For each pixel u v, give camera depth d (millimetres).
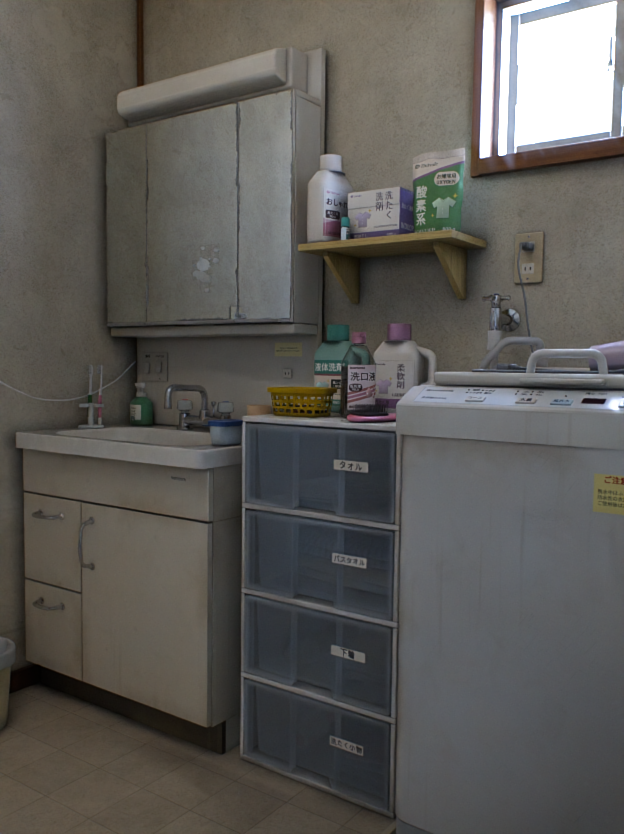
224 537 2119
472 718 1489
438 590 1517
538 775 1419
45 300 2588
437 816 1543
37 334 2569
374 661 2055
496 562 1445
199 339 2707
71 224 2655
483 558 1459
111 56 2756
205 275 2486
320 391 2020
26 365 2542
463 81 2148
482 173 2102
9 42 2437
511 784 1450
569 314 2014
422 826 1564
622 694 1326
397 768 1600
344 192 2236
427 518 1522
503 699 1451
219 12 2635
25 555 2539
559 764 1396
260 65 2313
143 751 2172
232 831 1807
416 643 1551
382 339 2336
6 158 2448
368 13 2308
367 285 2356
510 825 1456
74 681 2517
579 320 2000
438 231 1977
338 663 2035
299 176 2301
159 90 2557
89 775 2044
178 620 2147
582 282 1991
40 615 2509
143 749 2184
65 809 1889
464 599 1486
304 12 2438
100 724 2331
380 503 1994
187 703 2143
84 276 2709
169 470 2138
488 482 1446
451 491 1490
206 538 2071
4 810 1882
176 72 2763
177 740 2237
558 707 1391
